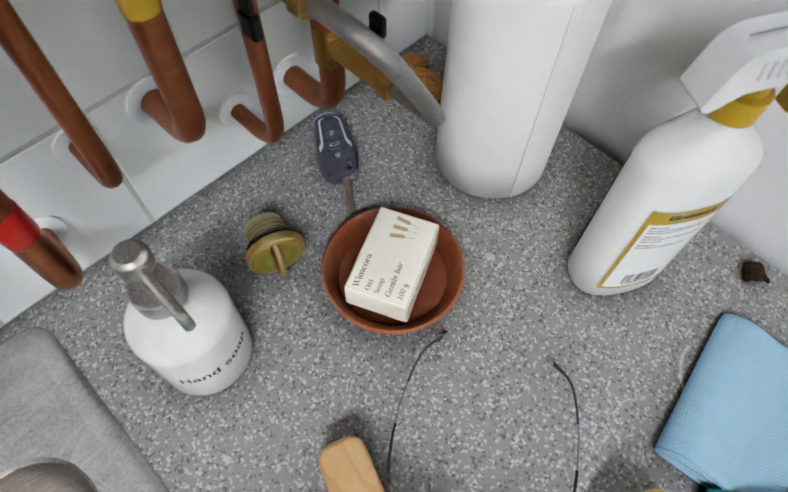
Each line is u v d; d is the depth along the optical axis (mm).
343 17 295
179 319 315
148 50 333
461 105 473
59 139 408
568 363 477
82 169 442
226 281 512
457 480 430
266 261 489
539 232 542
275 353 478
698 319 499
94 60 392
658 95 525
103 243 510
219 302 404
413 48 667
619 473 434
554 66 411
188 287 394
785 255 533
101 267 517
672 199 373
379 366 474
